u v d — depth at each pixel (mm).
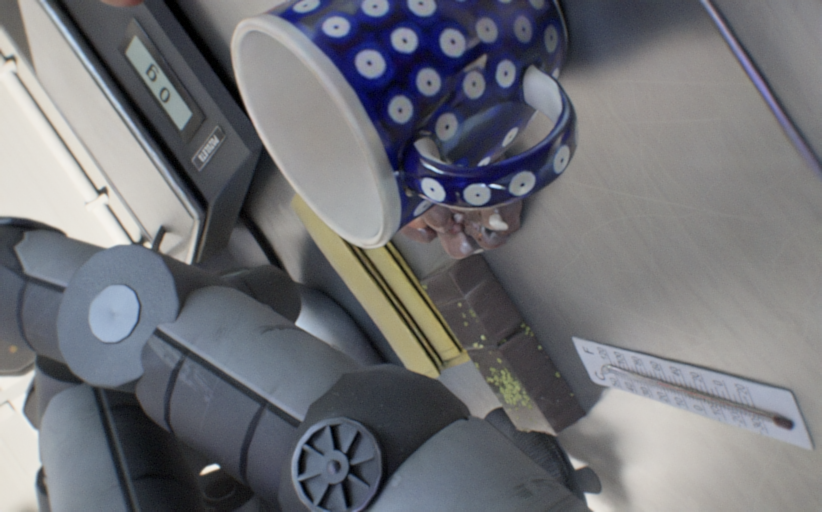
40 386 221
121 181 845
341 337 702
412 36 292
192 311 185
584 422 511
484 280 495
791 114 280
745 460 402
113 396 211
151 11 645
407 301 602
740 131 296
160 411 184
